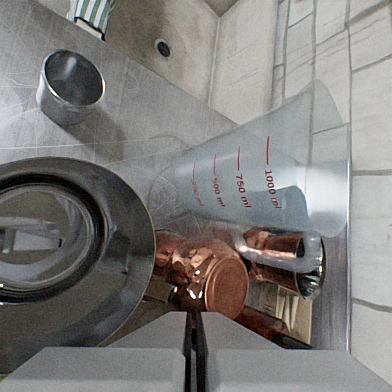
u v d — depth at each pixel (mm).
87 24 308
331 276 411
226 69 725
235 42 718
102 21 318
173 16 682
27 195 174
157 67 636
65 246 189
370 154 415
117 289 134
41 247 178
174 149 268
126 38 580
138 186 236
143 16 616
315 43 549
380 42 440
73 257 192
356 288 391
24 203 173
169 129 265
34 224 176
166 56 657
